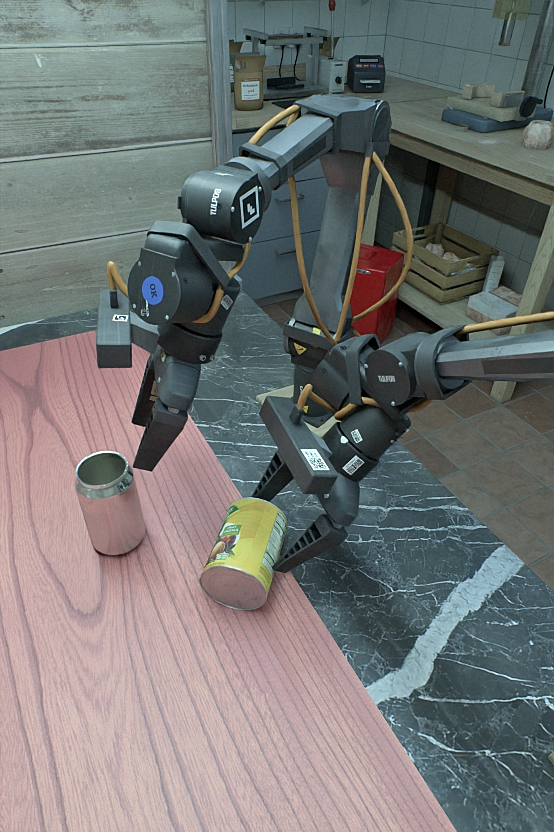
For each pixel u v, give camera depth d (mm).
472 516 758
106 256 1122
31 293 1095
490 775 521
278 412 582
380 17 2992
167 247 470
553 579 1692
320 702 564
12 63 885
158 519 740
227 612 638
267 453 845
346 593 663
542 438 2186
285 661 596
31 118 936
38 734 538
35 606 640
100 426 881
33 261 1063
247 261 2690
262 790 505
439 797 507
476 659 605
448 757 531
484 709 565
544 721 558
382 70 2671
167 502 763
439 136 2161
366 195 749
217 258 517
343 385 590
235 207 496
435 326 2830
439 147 2241
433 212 3003
